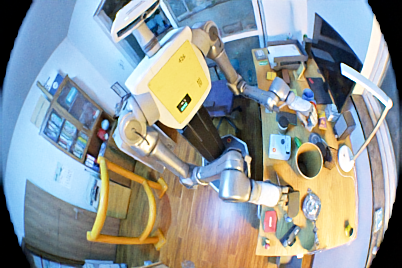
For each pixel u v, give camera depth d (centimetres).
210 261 109.1
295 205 40.7
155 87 38.6
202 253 117.2
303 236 37.6
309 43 62.5
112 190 170.0
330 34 30.4
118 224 186.9
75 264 76.1
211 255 112.2
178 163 55.2
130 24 23.9
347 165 33.9
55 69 90.4
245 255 97.6
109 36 121.2
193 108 53.5
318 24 38.4
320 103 56.6
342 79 31.2
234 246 107.4
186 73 44.1
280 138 59.2
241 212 121.2
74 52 119.9
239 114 174.4
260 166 132.5
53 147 99.4
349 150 35.2
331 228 29.3
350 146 36.3
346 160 35.1
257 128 153.1
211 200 142.5
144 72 34.5
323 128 50.9
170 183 179.1
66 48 101.4
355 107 29.6
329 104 49.0
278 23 82.7
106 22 108.7
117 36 23.6
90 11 77.9
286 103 46.8
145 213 175.8
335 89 39.6
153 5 26.1
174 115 49.0
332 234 27.4
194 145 94.2
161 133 174.1
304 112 39.7
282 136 59.0
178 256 125.5
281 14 73.9
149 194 137.4
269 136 69.5
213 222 129.7
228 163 36.0
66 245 75.1
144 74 34.5
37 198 50.3
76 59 127.5
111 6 194.6
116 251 165.3
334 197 35.0
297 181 51.3
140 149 42.4
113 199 168.9
